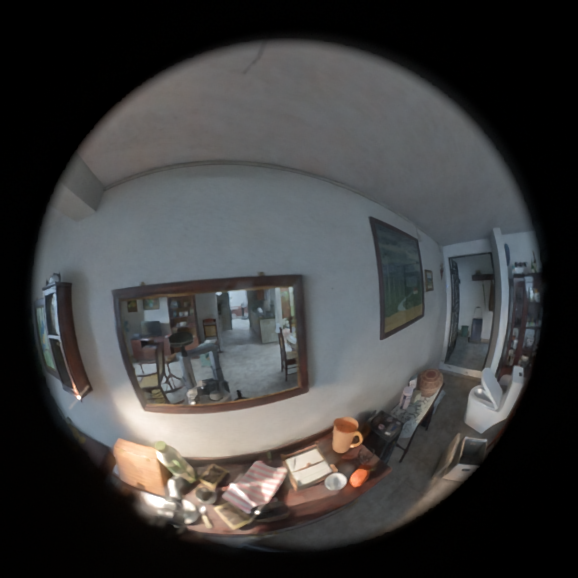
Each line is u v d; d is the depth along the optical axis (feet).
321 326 1.936
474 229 2.197
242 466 1.238
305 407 1.858
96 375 0.695
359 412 2.336
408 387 2.519
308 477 0.998
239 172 1.530
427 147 0.733
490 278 4.086
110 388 0.796
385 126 0.738
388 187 2.018
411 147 0.894
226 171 1.465
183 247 1.336
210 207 1.427
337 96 0.503
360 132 0.967
